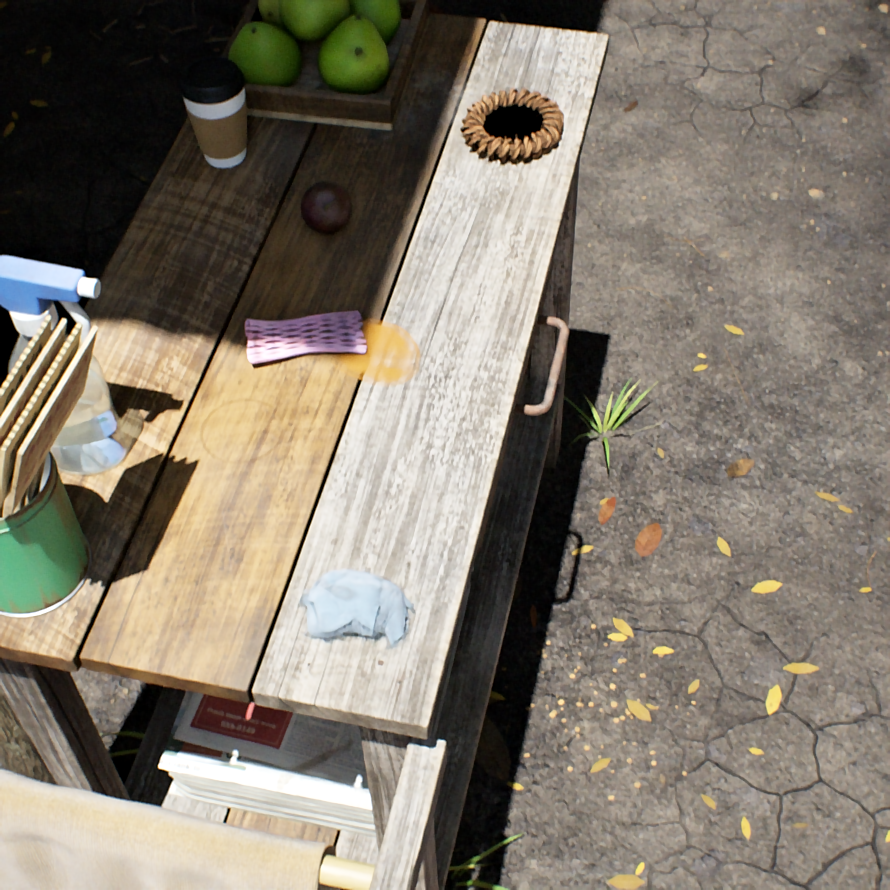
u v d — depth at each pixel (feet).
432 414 4.058
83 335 3.563
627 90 8.850
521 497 6.051
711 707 6.114
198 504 3.880
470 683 5.488
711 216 8.092
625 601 6.468
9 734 4.719
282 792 4.995
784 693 6.146
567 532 6.722
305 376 4.168
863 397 7.199
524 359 4.193
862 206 8.107
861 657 6.247
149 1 9.624
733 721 6.068
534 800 5.867
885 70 8.900
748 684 6.179
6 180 8.479
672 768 5.939
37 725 4.209
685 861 5.682
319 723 5.141
